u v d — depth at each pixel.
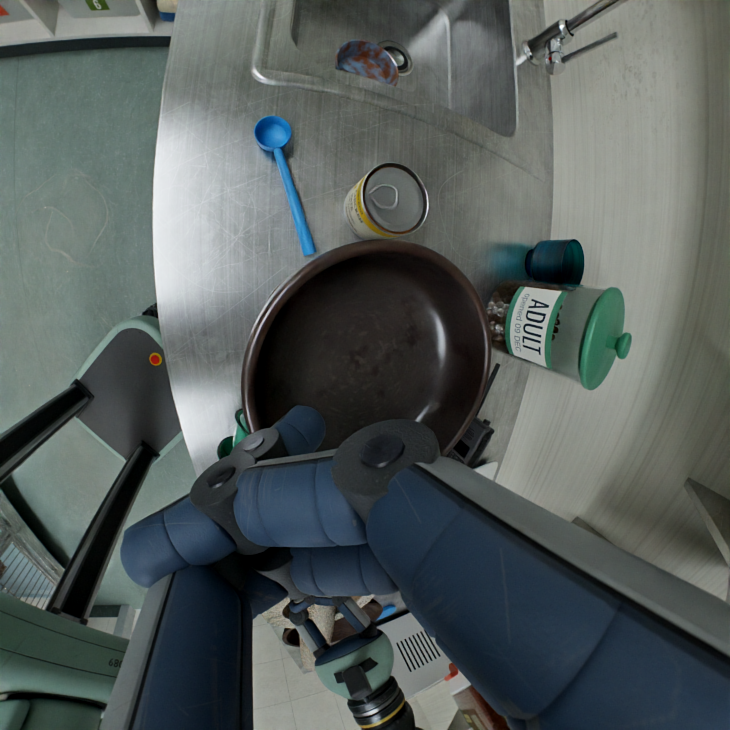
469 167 0.289
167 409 0.805
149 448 0.806
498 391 0.454
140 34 0.394
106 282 0.764
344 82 0.198
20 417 0.693
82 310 0.746
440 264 0.120
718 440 0.168
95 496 0.964
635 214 0.243
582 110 0.257
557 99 0.286
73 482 0.890
